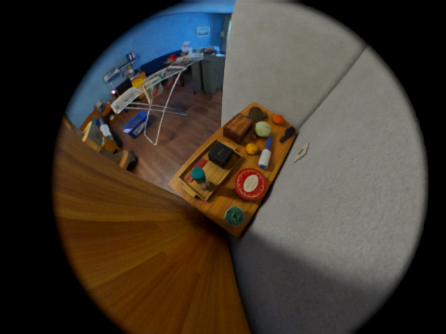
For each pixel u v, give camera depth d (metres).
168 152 1.387
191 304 0.073
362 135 0.110
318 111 0.482
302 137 0.552
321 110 0.432
